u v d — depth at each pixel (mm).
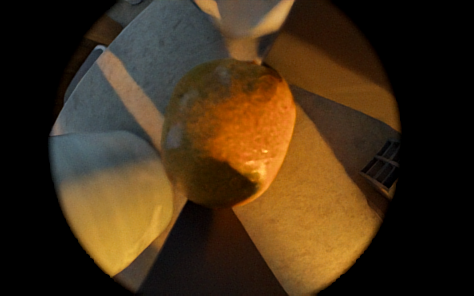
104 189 58
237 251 52
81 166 55
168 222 96
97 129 115
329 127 68
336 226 72
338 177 69
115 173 65
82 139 65
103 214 54
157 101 94
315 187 73
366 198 66
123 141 84
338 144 68
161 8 87
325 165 71
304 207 76
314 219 75
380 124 61
